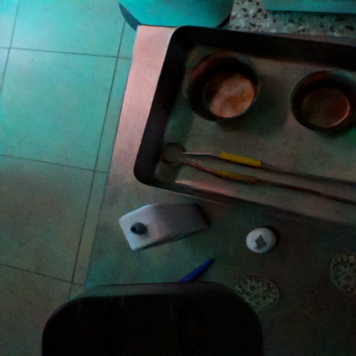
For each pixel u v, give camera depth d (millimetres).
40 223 1509
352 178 422
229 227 456
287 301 436
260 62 451
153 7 1147
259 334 98
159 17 1211
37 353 1494
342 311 422
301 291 433
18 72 1556
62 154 1494
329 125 426
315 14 789
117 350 99
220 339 98
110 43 1458
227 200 441
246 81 451
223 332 98
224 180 458
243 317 99
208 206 463
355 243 421
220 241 458
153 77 485
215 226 460
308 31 791
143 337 98
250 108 413
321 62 432
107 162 1446
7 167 1555
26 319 1511
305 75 438
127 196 489
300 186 436
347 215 422
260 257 445
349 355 419
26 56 1549
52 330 98
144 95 488
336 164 427
